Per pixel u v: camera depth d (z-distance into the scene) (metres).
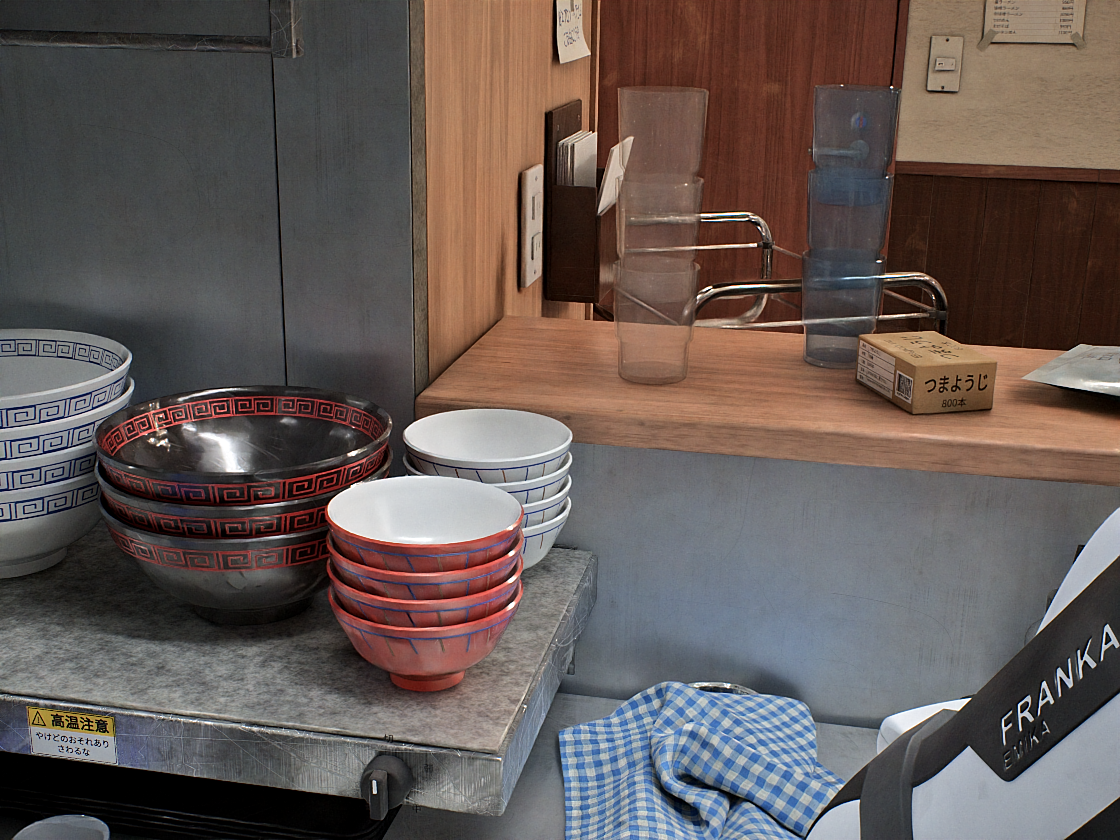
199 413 1.062
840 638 1.119
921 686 1.117
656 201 3.398
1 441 0.967
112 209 1.136
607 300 2.759
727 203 3.365
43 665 0.924
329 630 0.981
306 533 0.917
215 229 1.123
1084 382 1.111
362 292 1.114
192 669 0.923
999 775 0.294
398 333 1.118
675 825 0.956
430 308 1.156
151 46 0.991
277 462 1.067
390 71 1.057
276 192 1.105
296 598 0.963
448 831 0.977
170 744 0.876
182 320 1.153
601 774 1.041
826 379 1.180
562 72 1.599
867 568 1.097
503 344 1.273
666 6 3.260
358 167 1.084
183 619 0.994
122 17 1.087
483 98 1.269
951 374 1.083
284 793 0.985
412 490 0.941
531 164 1.480
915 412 1.084
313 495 0.921
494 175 1.329
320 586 0.970
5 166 1.144
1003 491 1.058
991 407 1.101
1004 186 3.227
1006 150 3.203
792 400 1.118
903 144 3.244
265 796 0.981
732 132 3.314
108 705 0.882
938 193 3.261
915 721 0.533
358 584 0.854
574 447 1.117
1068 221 3.221
